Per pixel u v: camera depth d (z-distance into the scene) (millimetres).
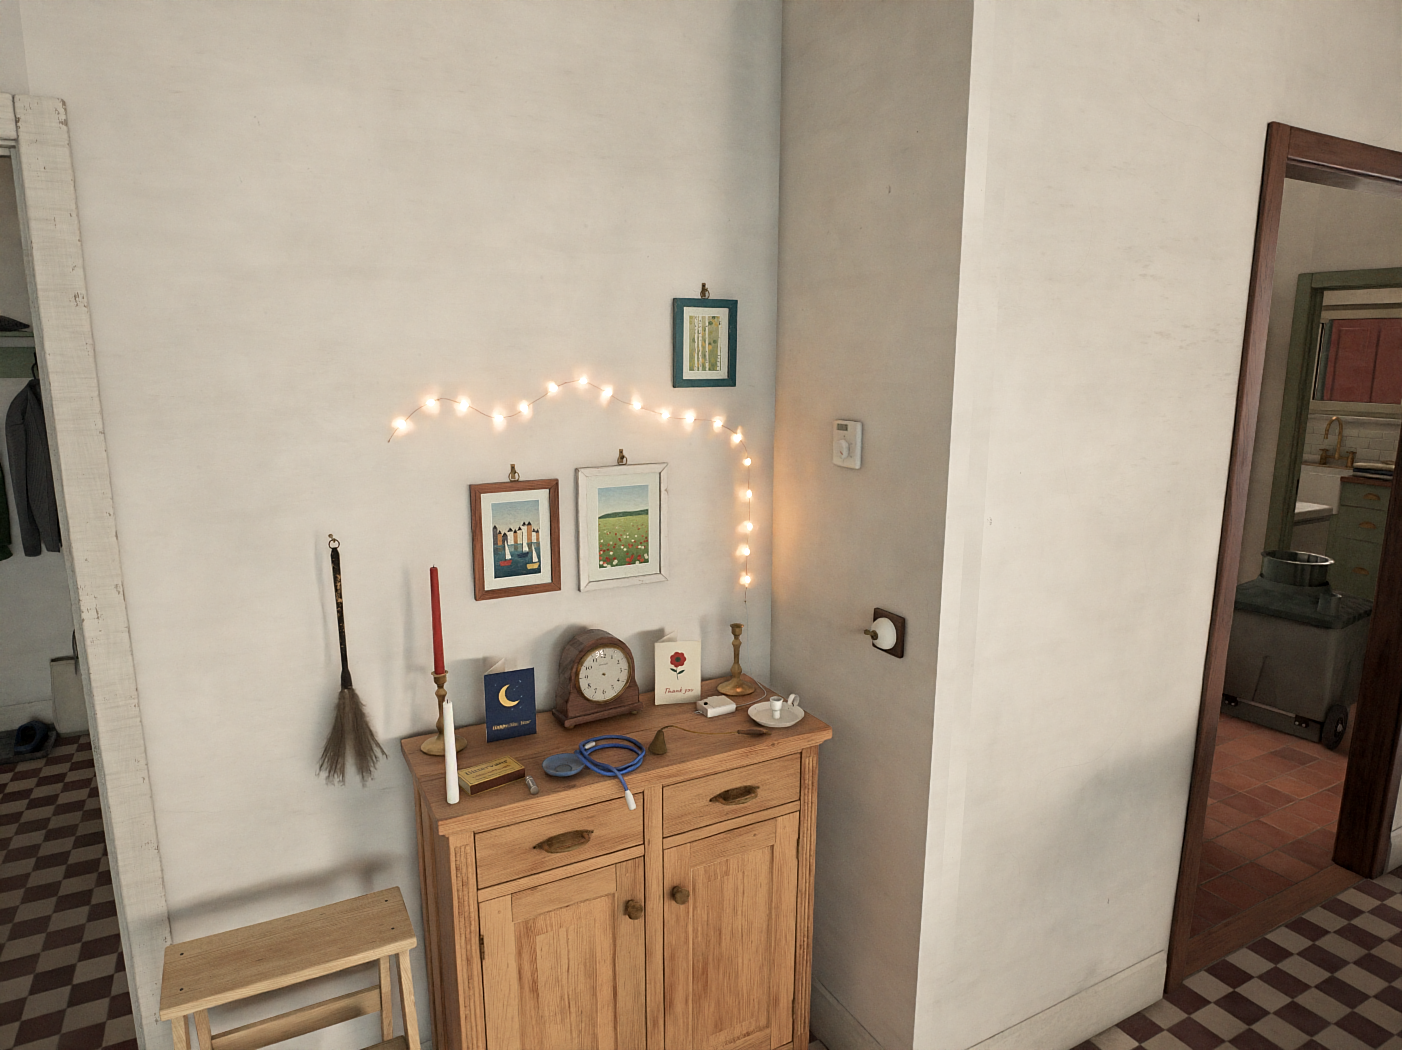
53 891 2758
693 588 2120
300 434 1650
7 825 3142
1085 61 1625
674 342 1972
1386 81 2108
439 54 1649
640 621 2067
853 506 1902
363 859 1849
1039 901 2005
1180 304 1876
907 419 1726
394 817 1865
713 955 1872
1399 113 2159
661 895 1776
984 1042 1993
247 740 1699
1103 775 2037
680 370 1984
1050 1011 2093
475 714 1912
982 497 1692
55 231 1408
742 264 2031
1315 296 4300
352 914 1626
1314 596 3853
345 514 1713
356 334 1666
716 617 2166
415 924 1930
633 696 1936
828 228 1891
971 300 1592
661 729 1763
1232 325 1976
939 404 1644
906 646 1789
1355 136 2083
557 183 1797
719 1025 1915
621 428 1959
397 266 1680
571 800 1616
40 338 1436
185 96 1473
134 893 1634
